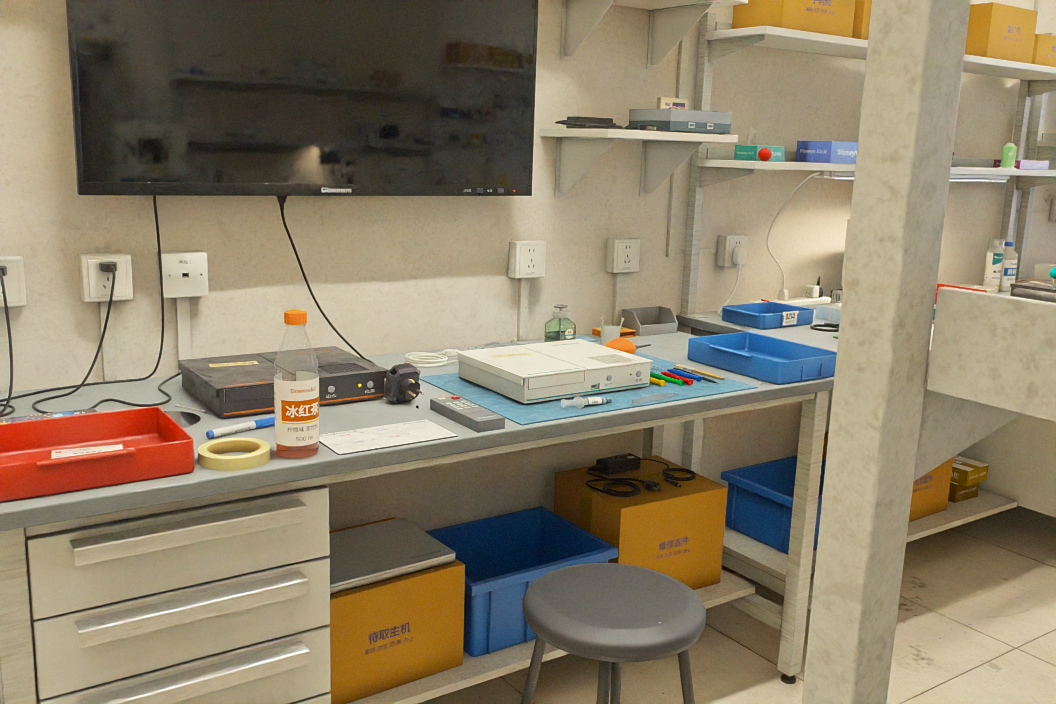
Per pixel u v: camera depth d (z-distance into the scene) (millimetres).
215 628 1434
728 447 2906
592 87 2380
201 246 1916
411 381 1740
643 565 2244
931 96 413
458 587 1931
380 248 2137
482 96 2112
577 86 2354
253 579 1454
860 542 454
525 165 2208
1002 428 3074
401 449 1508
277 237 2000
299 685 1532
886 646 474
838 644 469
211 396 1657
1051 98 3551
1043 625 2618
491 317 2337
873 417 442
